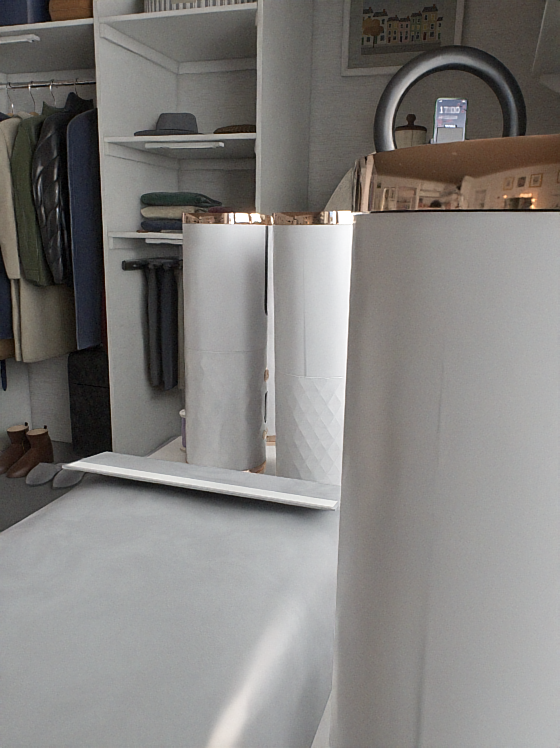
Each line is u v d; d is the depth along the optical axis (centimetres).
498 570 9.6
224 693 27.5
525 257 8.6
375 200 10.5
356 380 11.7
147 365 278.0
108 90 233.0
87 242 250.7
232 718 26.6
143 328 271.9
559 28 144.1
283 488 45.0
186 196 248.1
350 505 12.3
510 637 9.7
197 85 277.1
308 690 32.1
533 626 9.5
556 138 8.1
